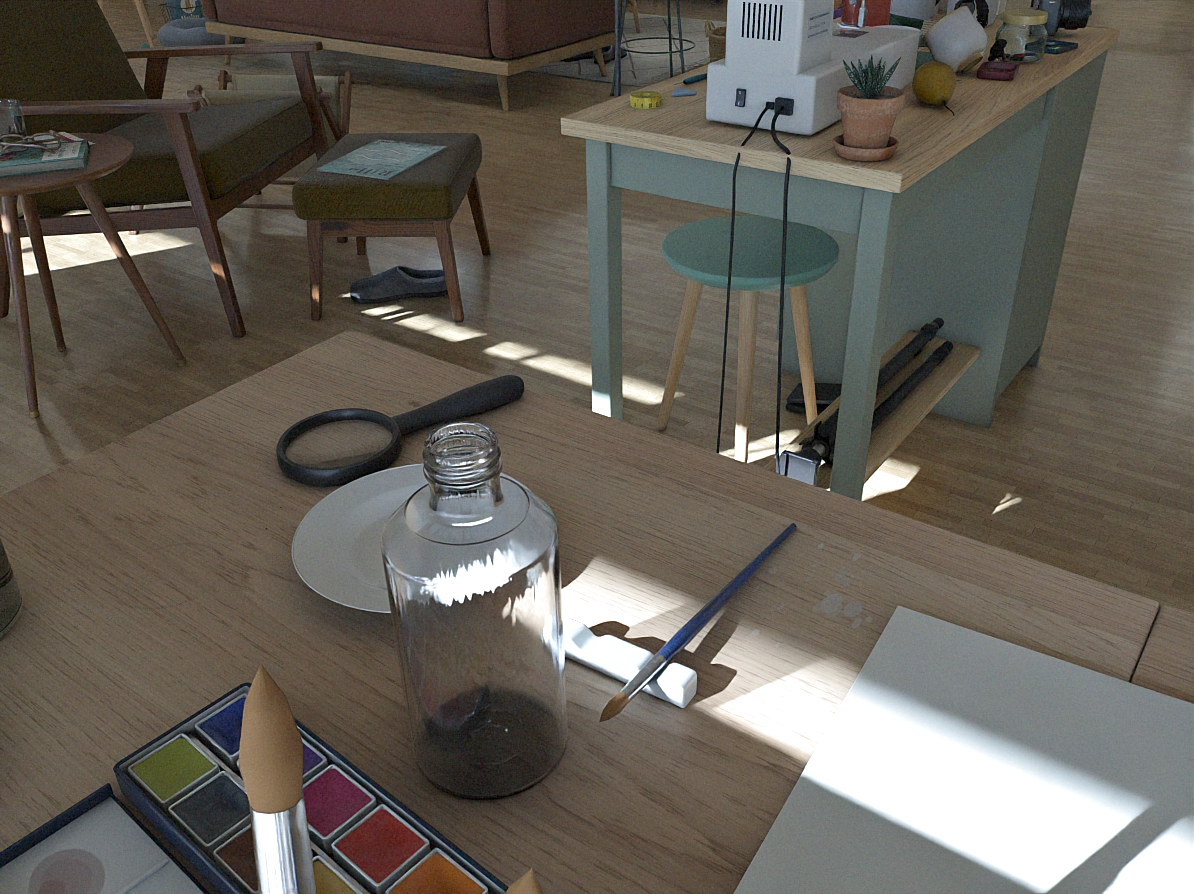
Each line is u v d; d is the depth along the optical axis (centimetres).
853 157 136.6
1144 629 56.5
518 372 249.2
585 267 304.8
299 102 296.0
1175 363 246.1
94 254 322.3
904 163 135.7
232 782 47.1
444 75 527.1
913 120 153.6
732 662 55.0
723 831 46.0
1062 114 195.5
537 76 520.7
